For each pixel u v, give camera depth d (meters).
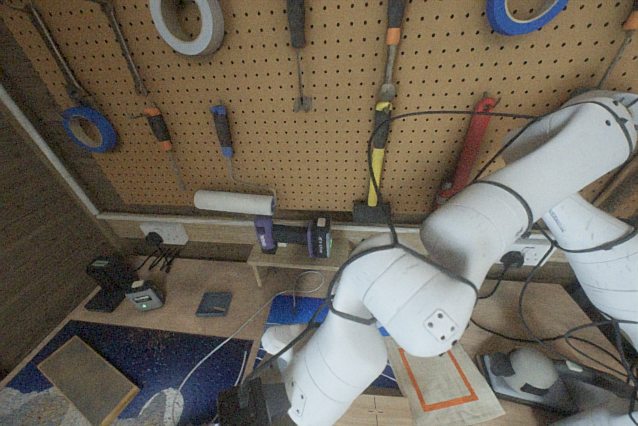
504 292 0.782
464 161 0.531
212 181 0.695
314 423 0.224
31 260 0.747
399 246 0.190
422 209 0.661
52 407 0.589
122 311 0.798
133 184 0.742
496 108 0.486
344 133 0.558
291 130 0.570
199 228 0.845
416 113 0.330
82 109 0.553
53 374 0.631
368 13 0.421
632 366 0.462
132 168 0.704
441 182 0.603
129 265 0.969
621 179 0.521
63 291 0.836
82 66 0.541
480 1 0.394
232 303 0.801
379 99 0.504
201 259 1.052
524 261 0.669
